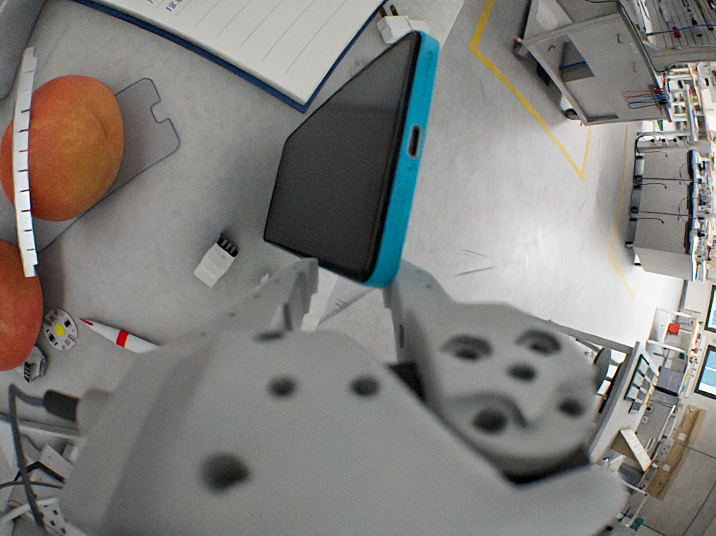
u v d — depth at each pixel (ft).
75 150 0.335
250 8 0.575
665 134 7.270
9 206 0.420
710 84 13.138
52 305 0.510
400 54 0.264
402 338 0.226
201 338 0.186
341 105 0.389
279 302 0.243
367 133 0.299
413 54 0.239
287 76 0.651
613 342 4.125
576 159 6.194
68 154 0.327
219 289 0.697
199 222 0.657
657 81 3.183
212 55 0.589
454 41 4.311
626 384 3.671
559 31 3.714
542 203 5.687
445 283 4.810
